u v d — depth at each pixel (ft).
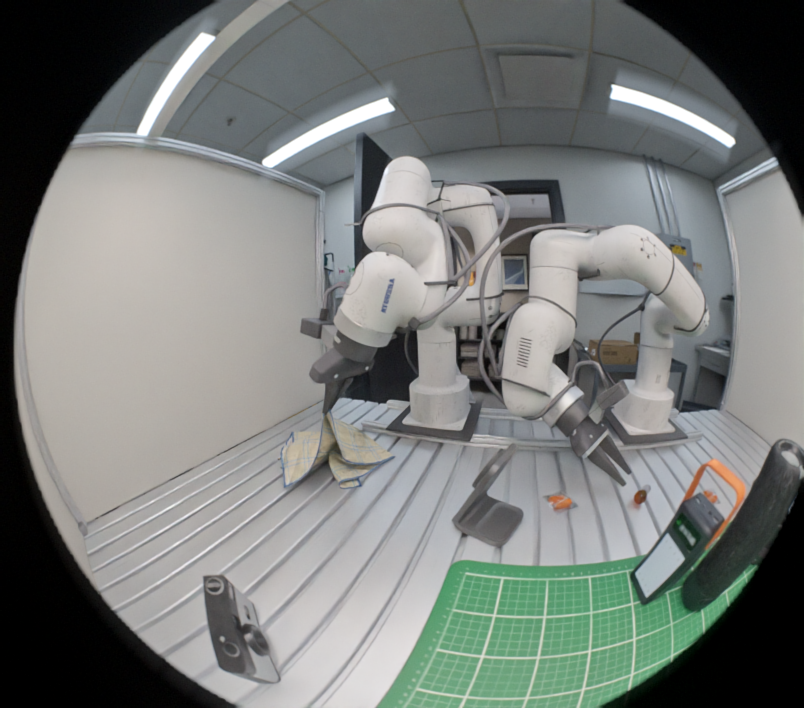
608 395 0.904
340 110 3.564
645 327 1.183
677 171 3.166
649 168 3.545
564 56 1.551
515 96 3.066
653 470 0.881
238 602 0.307
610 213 4.598
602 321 5.270
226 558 0.541
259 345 1.703
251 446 1.456
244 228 1.443
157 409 0.889
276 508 0.923
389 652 0.313
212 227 1.184
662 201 3.784
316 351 2.342
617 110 2.375
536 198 7.796
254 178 1.401
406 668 0.250
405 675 0.223
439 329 1.602
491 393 10.543
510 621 0.390
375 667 0.249
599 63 1.284
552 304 1.075
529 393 1.058
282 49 1.347
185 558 0.431
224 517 0.765
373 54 2.026
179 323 1.061
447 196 1.254
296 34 1.104
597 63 1.310
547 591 0.470
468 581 0.587
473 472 1.251
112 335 0.607
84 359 0.411
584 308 5.401
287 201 1.790
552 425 1.121
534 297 1.070
